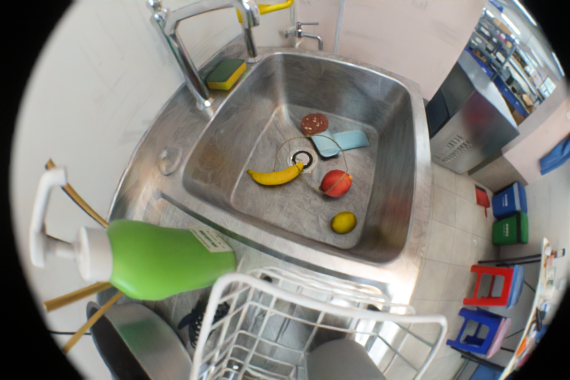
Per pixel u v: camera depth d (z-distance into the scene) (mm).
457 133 742
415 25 402
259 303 187
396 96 367
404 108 341
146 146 229
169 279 81
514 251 540
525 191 549
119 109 155
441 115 806
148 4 68
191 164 279
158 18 99
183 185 249
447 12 238
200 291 190
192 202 235
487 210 931
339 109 508
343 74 386
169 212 236
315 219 422
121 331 67
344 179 378
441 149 943
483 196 980
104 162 154
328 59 361
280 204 438
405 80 334
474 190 1014
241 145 432
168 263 86
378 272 193
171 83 245
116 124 160
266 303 189
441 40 388
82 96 71
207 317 81
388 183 344
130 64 134
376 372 73
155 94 220
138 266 62
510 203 666
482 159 754
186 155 267
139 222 90
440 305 719
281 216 427
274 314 183
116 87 130
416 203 224
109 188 174
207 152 314
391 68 696
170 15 102
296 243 213
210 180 348
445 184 1050
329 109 524
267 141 507
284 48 385
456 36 313
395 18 424
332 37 663
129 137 198
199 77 247
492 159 745
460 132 720
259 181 431
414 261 193
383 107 427
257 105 437
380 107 433
